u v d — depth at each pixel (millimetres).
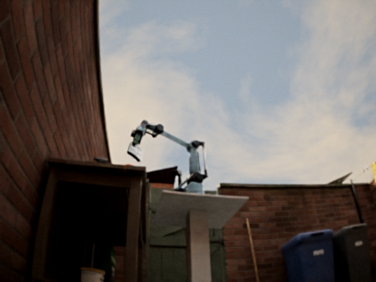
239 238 2891
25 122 828
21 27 659
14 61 671
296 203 3293
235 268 2648
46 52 924
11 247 668
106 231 1698
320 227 3091
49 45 939
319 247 2310
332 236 2367
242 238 2896
